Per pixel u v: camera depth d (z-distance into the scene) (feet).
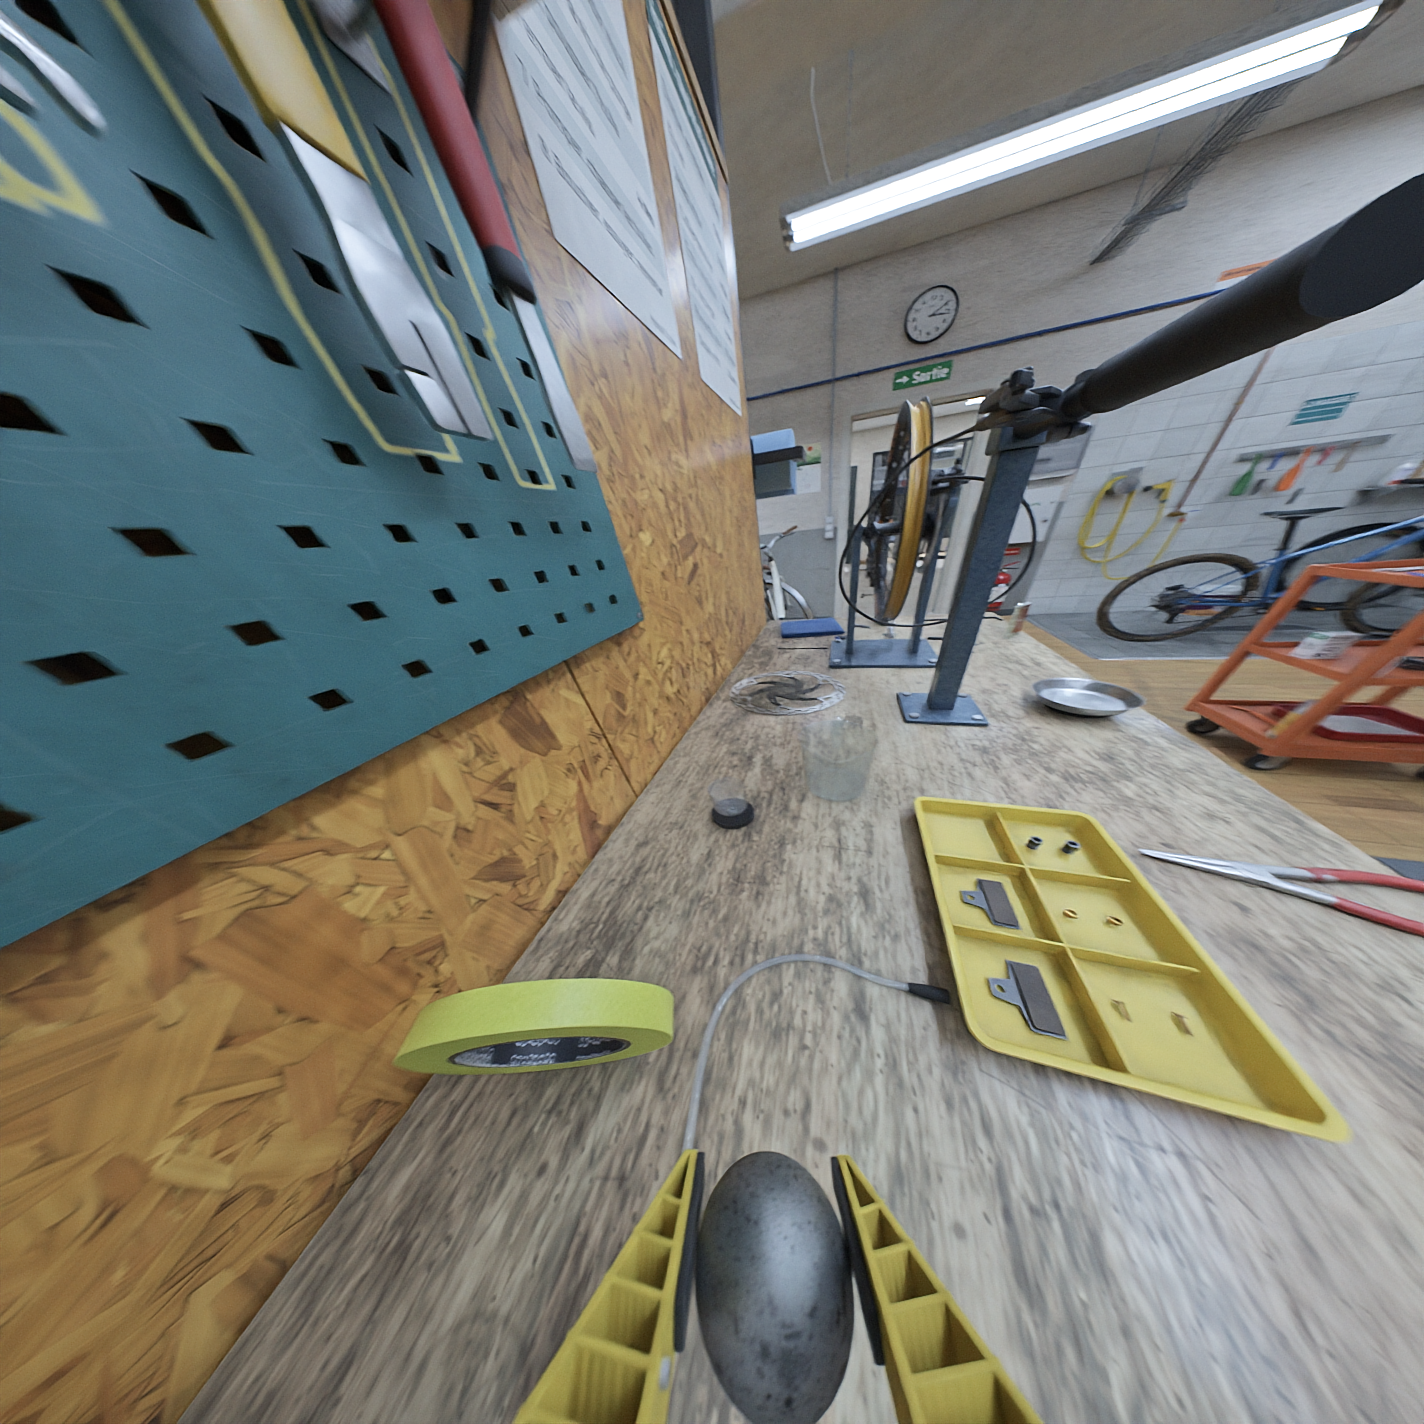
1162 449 8.002
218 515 0.395
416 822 0.651
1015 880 0.914
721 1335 0.207
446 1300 0.479
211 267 0.383
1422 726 3.934
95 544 0.331
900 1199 0.512
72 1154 0.363
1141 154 5.681
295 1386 0.439
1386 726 4.059
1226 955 0.730
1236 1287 0.432
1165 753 1.286
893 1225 0.242
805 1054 0.662
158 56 0.348
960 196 6.063
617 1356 0.180
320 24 0.449
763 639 3.126
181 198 0.367
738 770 1.465
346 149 0.400
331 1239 0.533
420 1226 0.535
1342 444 7.317
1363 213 0.327
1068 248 6.659
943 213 6.374
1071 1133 0.549
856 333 8.007
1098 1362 0.403
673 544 1.574
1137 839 0.988
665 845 1.148
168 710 0.371
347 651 0.504
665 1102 0.625
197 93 0.369
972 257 6.981
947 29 3.913
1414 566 3.555
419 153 0.555
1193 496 8.366
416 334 0.473
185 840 0.385
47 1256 0.354
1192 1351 0.403
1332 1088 0.561
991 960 0.761
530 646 0.803
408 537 0.616
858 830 1.120
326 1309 0.483
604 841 1.200
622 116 1.094
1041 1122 0.561
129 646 0.349
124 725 0.349
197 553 0.383
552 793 0.965
